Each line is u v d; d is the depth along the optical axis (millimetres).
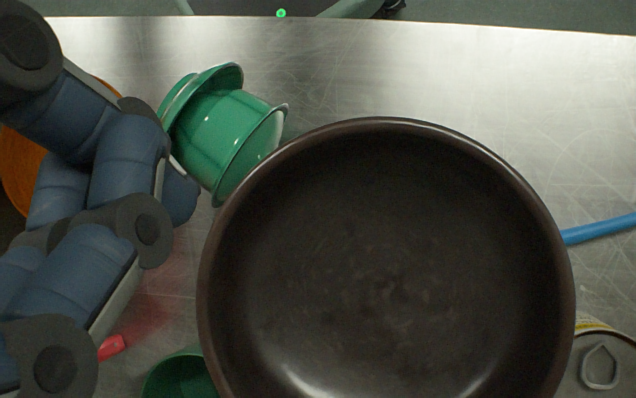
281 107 322
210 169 310
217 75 341
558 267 179
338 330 237
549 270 188
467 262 226
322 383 232
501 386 208
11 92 91
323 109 377
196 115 312
